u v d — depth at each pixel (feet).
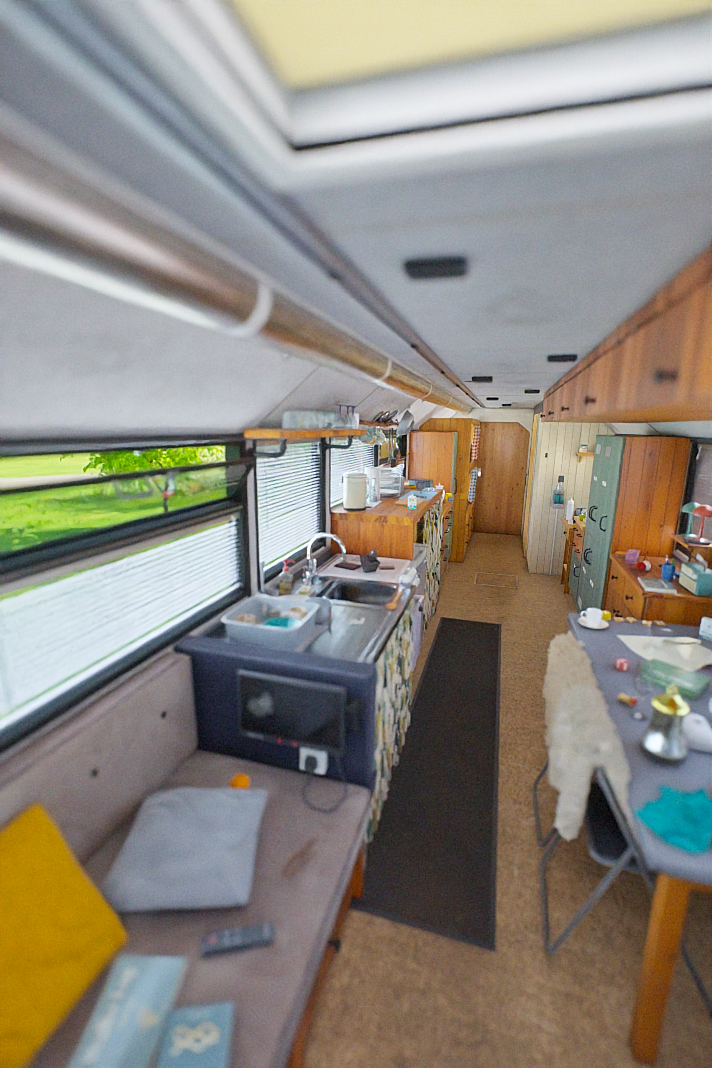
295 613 6.713
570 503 18.207
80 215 2.051
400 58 1.611
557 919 5.855
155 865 3.966
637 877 6.422
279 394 6.673
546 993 5.086
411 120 1.773
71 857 3.651
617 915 5.915
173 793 4.768
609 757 4.743
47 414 3.793
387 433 15.743
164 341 3.956
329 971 5.258
